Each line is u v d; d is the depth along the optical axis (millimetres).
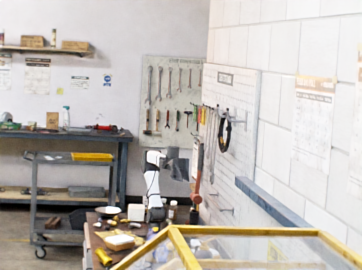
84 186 8798
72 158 6776
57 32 8901
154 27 9065
